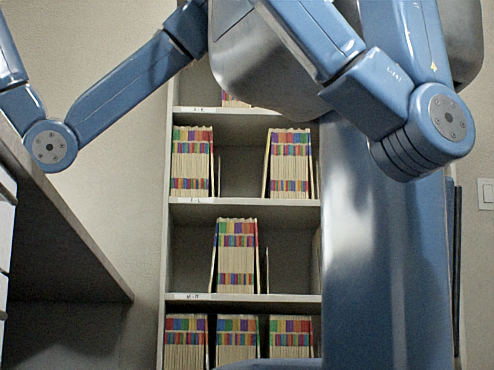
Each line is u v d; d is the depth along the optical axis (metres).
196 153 2.573
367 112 1.062
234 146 2.911
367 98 1.044
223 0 1.440
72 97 2.948
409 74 1.098
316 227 2.816
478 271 2.829
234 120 2.654
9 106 1.639
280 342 2.424
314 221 2.727
